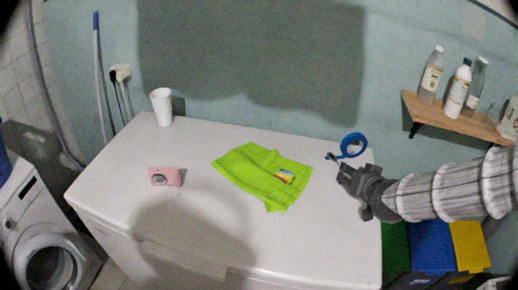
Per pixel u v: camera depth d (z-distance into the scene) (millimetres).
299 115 1044
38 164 1203
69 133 1490
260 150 888
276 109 1053
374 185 489
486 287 703
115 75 1072
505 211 169
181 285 805
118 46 1028
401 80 842
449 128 691
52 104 1274
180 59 1010
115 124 1350
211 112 1137
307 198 729
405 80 837
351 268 548
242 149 886
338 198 730
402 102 891
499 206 173
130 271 939
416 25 703
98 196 678
